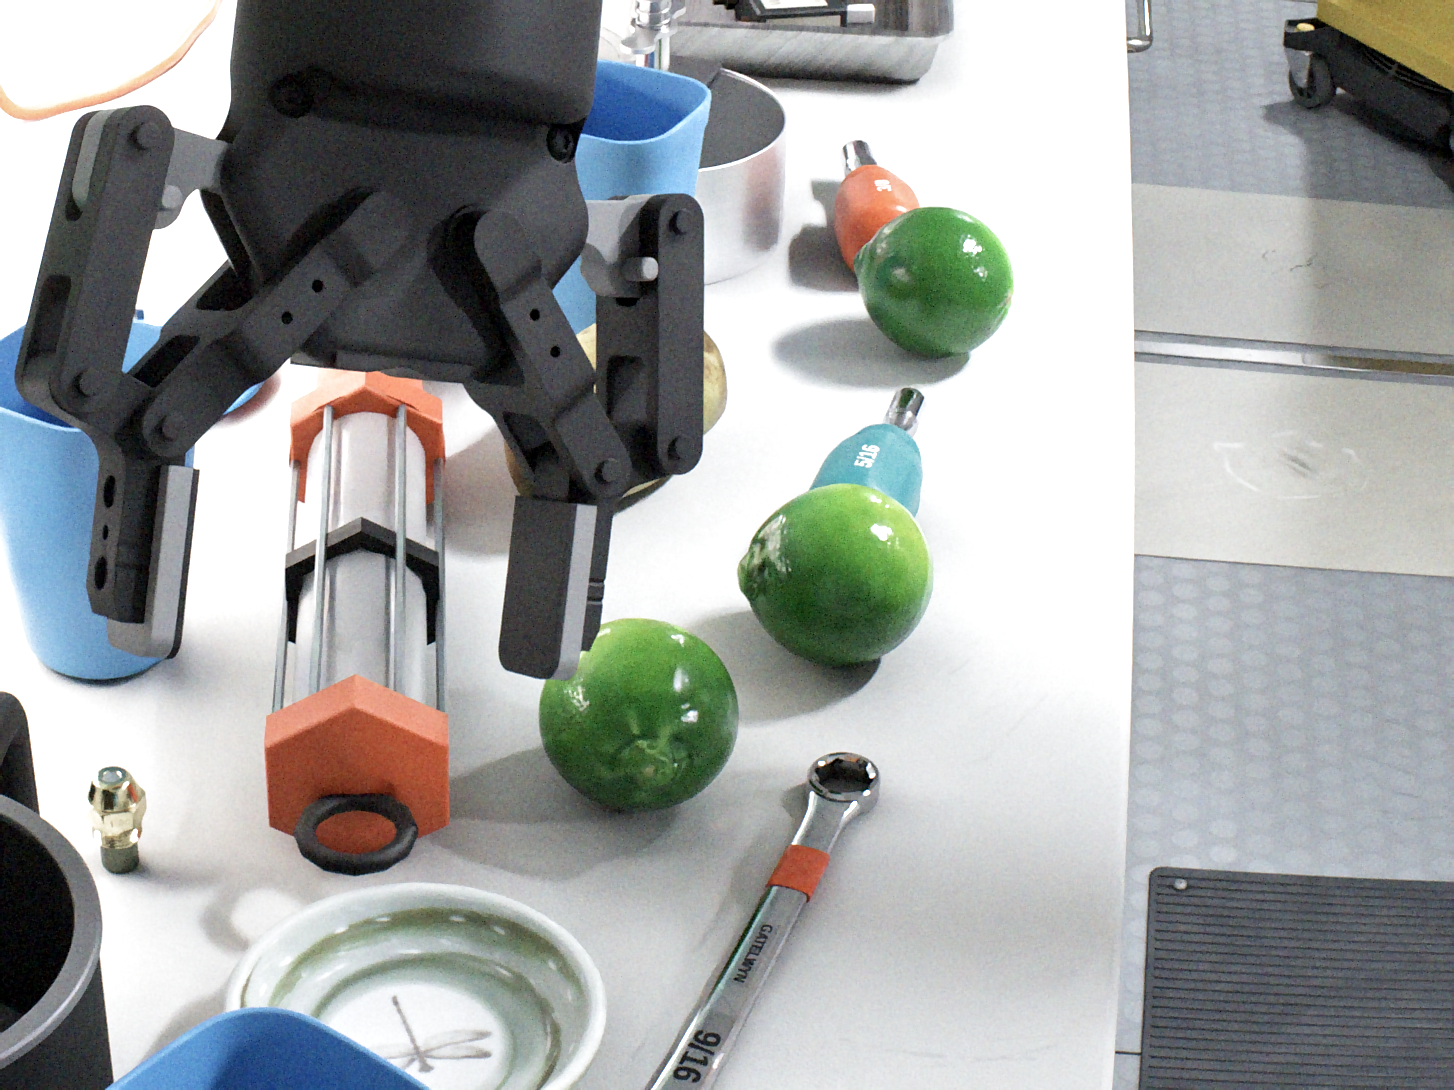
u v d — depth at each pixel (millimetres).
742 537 838
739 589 811
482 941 644
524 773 730
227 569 832
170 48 1215
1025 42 1207
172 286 1012
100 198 483
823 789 703
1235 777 1973
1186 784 1971
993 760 722
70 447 726
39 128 1152
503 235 514
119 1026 636
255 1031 508
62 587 756
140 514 488
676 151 899
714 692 691
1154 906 1834
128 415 488
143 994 648
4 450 742
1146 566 2263
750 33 1156
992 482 860
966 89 1160
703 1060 609
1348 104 3168
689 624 795
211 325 499
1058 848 683
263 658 787
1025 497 850
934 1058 610
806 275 1003
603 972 650
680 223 542
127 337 484
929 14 1200
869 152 1058
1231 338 2636
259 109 504
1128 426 889
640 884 682
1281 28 3404
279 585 823
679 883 682
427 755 681
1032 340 948
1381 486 2350
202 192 511
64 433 723
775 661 774
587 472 529
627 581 818
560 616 526
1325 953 1759
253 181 499
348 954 644
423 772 682
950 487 859
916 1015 626
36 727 756
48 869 555
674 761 680
